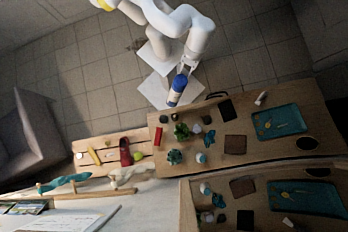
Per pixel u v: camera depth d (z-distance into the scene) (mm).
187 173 1061
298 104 832
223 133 987
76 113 2440
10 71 2937
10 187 2809
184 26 597
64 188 1549
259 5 1620
